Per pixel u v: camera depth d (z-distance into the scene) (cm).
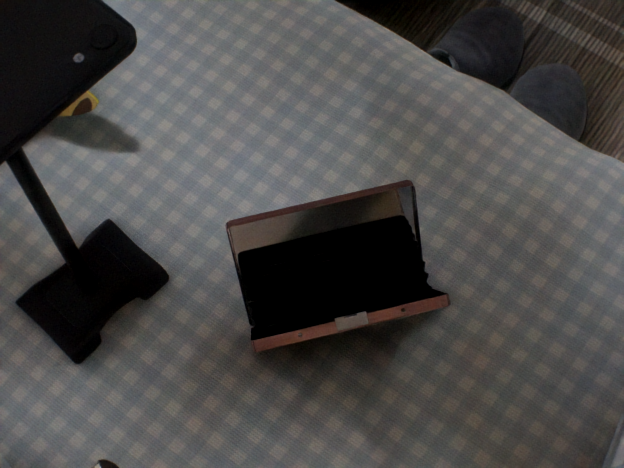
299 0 75.7
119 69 73.3
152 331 64.4
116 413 62.3
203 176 69.3
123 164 69.8
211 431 61.8
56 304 64.6
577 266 65.4
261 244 61.3
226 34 74.2
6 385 63.5
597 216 66.8
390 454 60.8
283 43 73.4
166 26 74.7
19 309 65.4
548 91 126.0
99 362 63.8
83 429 61.9
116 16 42.7
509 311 64.2
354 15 75.7
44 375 63.7
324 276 61.6
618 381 62.1
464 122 69.9
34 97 41.2
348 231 61.9
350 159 69.0
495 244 66.0
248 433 61.7
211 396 62.5
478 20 131.2
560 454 60.2
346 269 61.5
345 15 74.8
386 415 61.8
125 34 42.3
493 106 71.3
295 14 74.7
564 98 125.6
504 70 129.9
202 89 72.1
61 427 62.0
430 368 63.0
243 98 71.7
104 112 71.8
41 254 67.1
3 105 41.1
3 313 65.4
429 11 138.5
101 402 62.6
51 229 57.0
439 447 60.9
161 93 72.2
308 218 60.9
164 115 71.3
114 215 68.2
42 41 42.4
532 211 66.7
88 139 70.8
